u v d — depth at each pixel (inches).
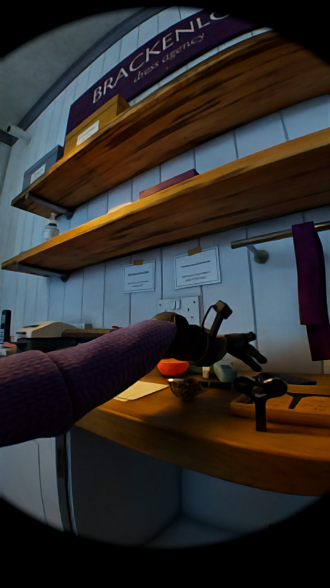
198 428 9.38
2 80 58.34
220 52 18.61
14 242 62.13
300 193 18.20
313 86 20.24
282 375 17.72
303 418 8.78
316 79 19.34
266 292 22.22
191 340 13.99
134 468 18.36
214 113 24.71
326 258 19.57
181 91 22.05
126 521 16.53
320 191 17.77
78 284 40.49
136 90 38.87
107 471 16.22
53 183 36.98
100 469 15.78
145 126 26.56
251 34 27.44
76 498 13.78
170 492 21.48
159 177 33.08
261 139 24.76
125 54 45.77
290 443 7.47
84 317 38.06
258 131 25.10
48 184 37.16
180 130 27.23
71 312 40.44
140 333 11.22
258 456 7.35
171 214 21.86
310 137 13.35
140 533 17.33
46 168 37.58
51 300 45.07
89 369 8.34
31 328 27.71
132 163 33.07
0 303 61.62
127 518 16.69
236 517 19.17
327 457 6.20
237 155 26.42
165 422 10.12
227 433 8.76
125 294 33.34
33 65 55.75
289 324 20.58
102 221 24.26
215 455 8.21
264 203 19.94
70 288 41.77
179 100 23.11
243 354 18.16
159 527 19.33
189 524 20.59
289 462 6.75
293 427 8.77
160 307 28.88
